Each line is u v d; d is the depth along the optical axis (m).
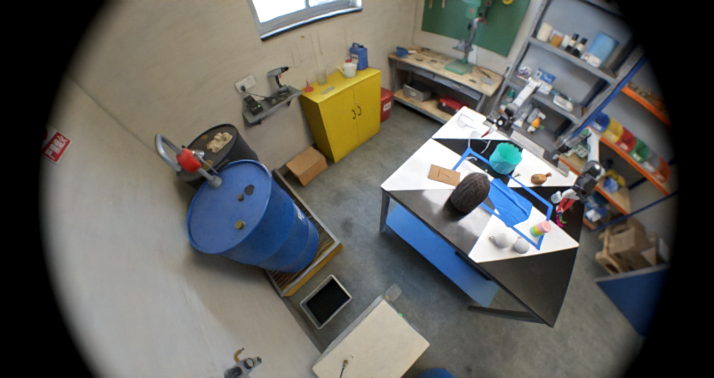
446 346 1.230
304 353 1.021
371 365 0.809
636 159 0.812
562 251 0.720
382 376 0.773
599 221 1.526
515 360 1.061
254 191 0.851
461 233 0.851
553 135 1.612
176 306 0.514
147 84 0.761
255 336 0.792
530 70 1.380
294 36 1.293
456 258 1.394
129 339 0.275
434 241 1.488
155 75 0.770
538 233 0.748
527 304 0.633
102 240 0.363
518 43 1.373
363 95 1.859
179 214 0.939
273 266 1.127
